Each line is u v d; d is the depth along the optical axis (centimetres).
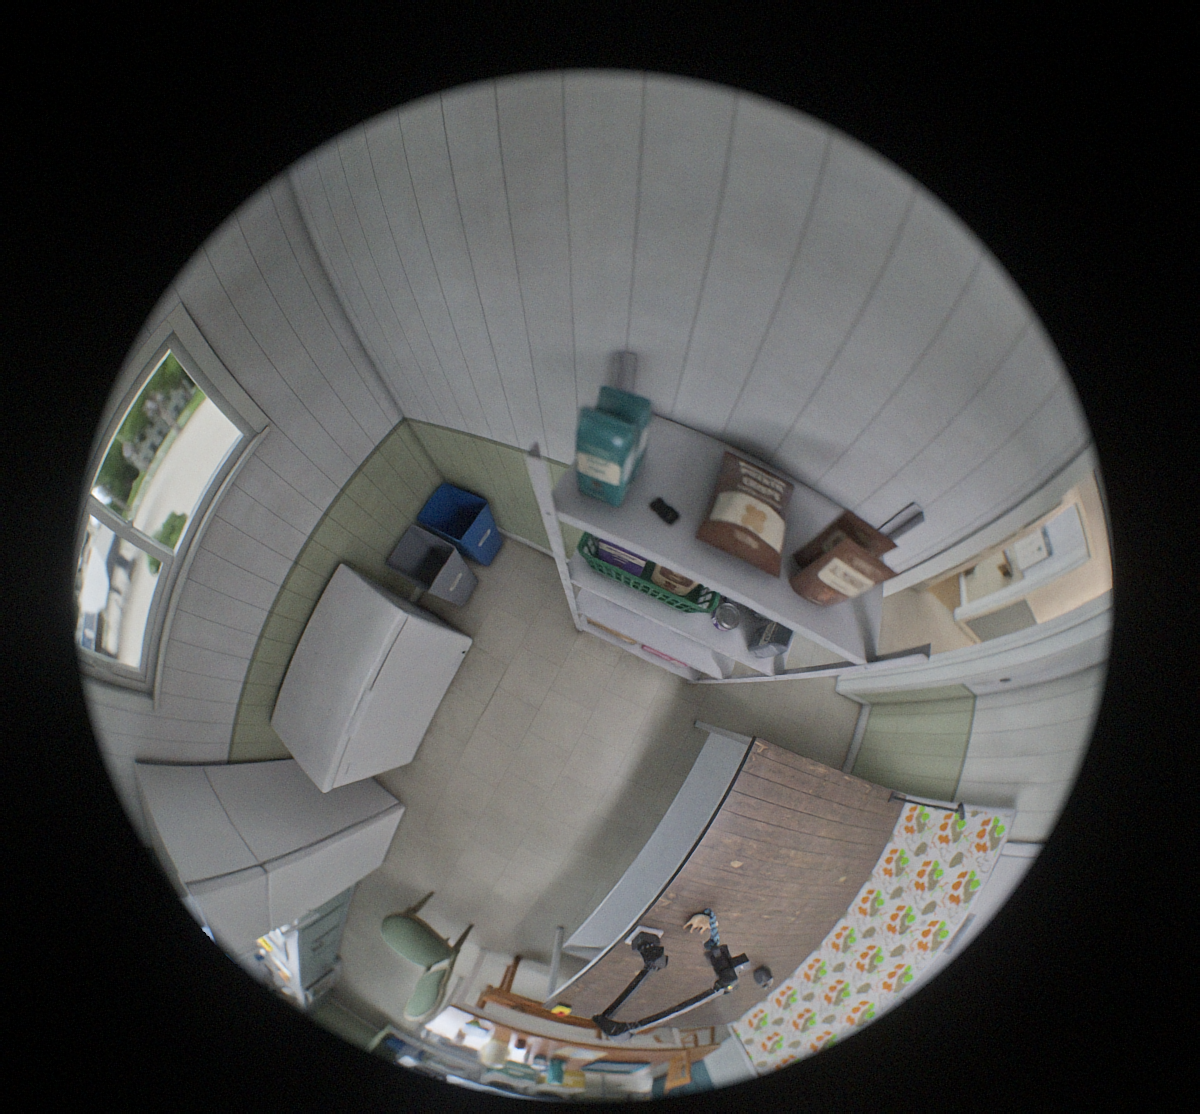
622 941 67.6
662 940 67.0
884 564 34.4
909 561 56.9
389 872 126.4
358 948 79.9
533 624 191.8
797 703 172.1
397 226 27.6
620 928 105.2
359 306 55.5
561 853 142.8
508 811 152.1
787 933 59.9
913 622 187.8
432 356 75.0
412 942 73.2
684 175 14.4
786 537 56.1
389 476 129.9
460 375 80.6
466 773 159.6
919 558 53.5
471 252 37.4
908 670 110.6
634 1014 42.7
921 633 183.8
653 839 128.2
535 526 173.7
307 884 51.5
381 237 30.0
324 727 89.7
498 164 15.1
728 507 51.8
